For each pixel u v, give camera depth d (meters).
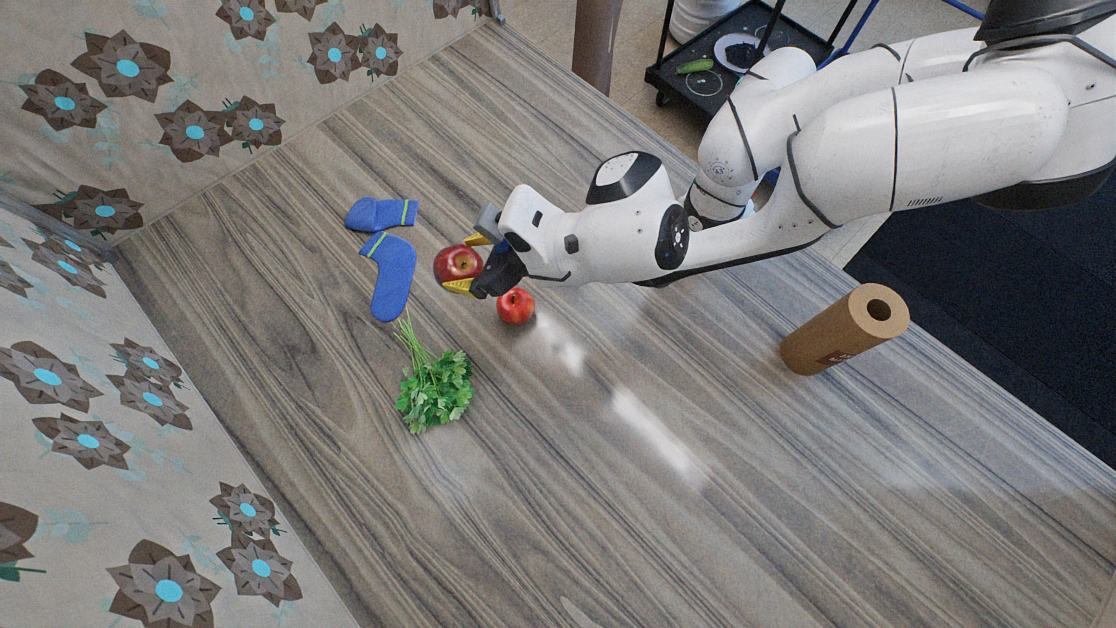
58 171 0.777
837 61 0.526
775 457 0.783
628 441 0.789
